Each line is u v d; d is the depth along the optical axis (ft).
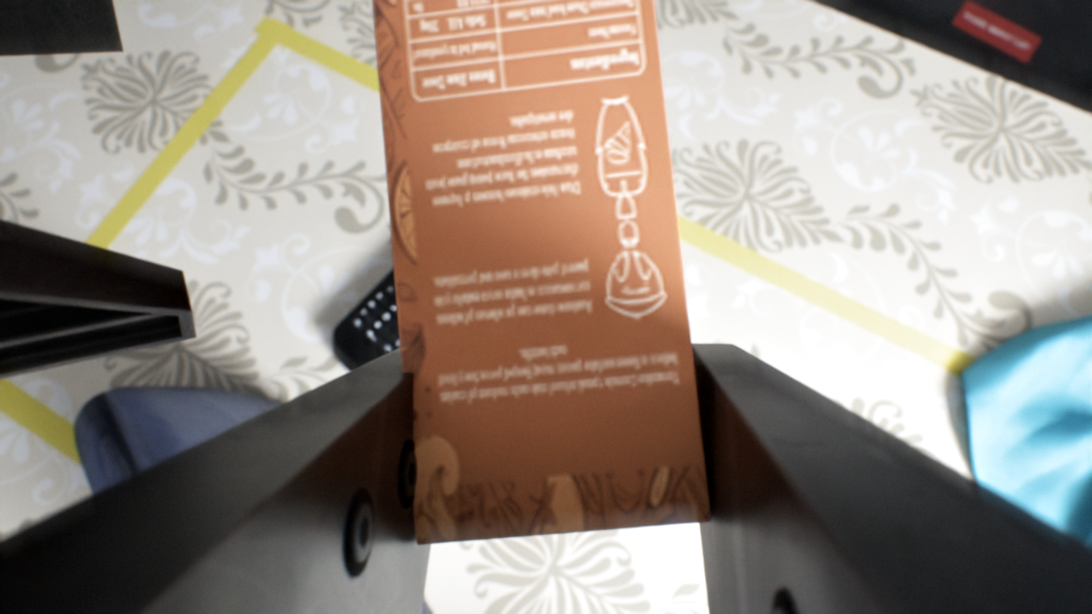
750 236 1.720
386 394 0.259
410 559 0.287
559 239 0.294
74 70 1.904
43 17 0.370
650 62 0.296
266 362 1.618
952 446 1.543
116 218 1.747
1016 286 1.671
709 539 0.292
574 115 0.297
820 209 1.745
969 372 1.564
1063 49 3.169
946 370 1.602
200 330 1.646
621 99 0.296
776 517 0.182
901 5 3.261
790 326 1.640
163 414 1.104
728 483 0.248
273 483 0.174
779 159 1.794
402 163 0.301
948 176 1.774
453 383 0.294
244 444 0.206
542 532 0.287
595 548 1.475
